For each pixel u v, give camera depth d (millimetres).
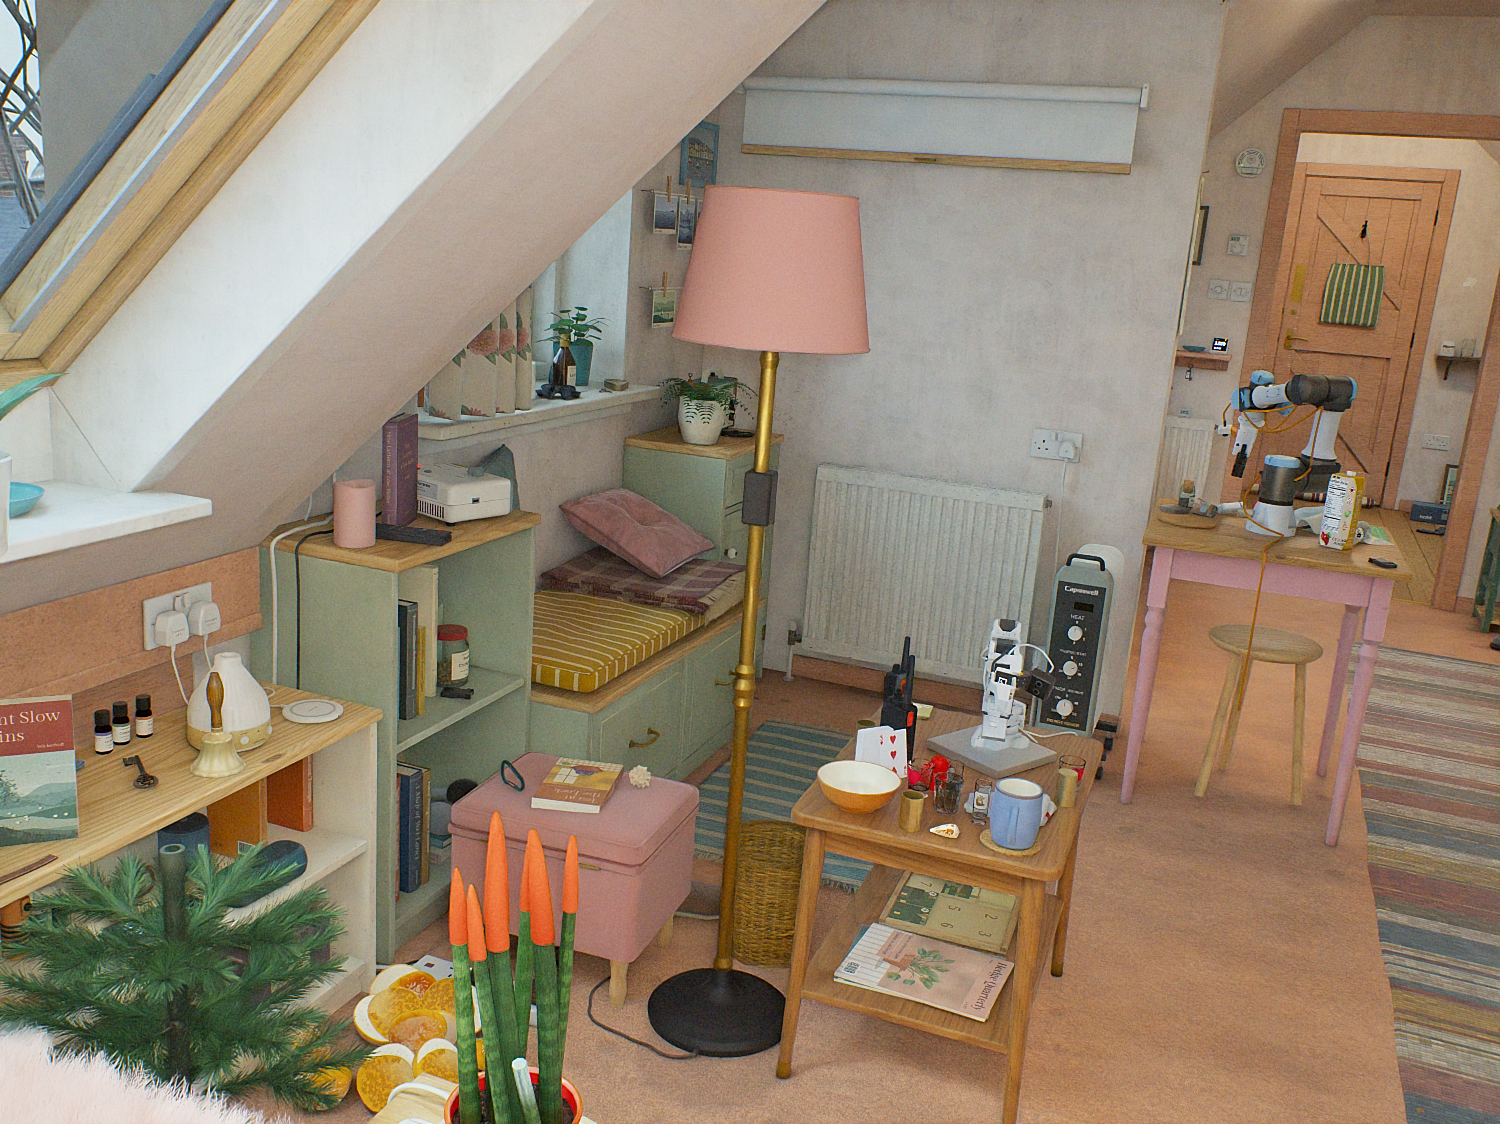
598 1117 2220
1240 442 3887
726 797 3482
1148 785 3800
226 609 2421
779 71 4130
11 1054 1162
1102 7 3752
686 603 3444
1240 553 3374
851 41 4030
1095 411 3983
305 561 2489
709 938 2805
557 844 2464
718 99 1960
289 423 2031
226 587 2412
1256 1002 2719
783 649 4525
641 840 2447
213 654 2496
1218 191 6104
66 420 1872
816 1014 2561
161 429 1810
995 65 3890
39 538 1601
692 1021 2445
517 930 2534
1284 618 5738
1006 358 4049
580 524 3658
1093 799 3673
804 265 2059
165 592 2276
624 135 1861
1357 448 8666
